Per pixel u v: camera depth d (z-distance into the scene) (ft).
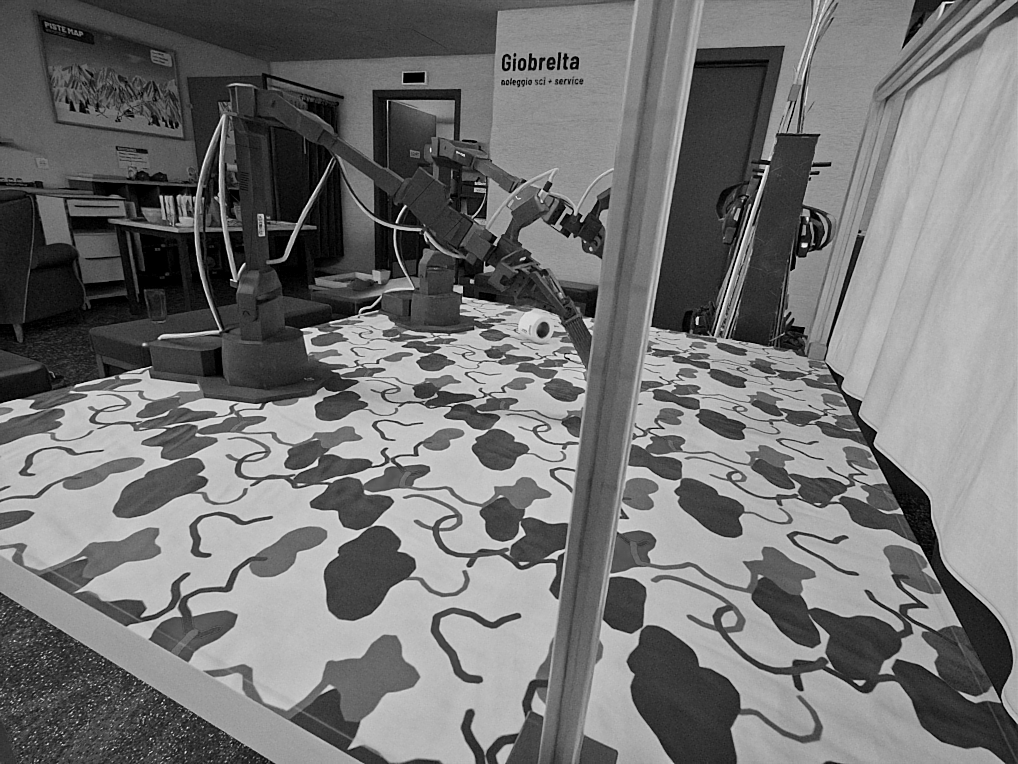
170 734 3.514
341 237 21.583
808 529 1.901
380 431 2.407
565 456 2.307
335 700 1.133
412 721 1.101
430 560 1.587
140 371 2.901
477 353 3.722
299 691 1.147
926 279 2.584
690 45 0.566
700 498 2.052
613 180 0.625
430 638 1.309
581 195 13.494
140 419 2.342
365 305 9.907
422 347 3.763
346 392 2.832
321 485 1.938
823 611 1.504
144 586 1.403
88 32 15.250
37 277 10.991
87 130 15.734
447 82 17.950
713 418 2.870
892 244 3.153
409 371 3.240
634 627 1.394
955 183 2.442
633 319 0.659
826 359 4.218
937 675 1.317
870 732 1.155
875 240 3.590
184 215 12.593
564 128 13.216
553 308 2.531
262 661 1.211
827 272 4.173
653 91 0.593
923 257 2.610
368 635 1.304
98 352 6.789
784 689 1.244
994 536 1.564
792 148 4.391
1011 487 1.518
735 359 4.092
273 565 1.516
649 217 0.618
